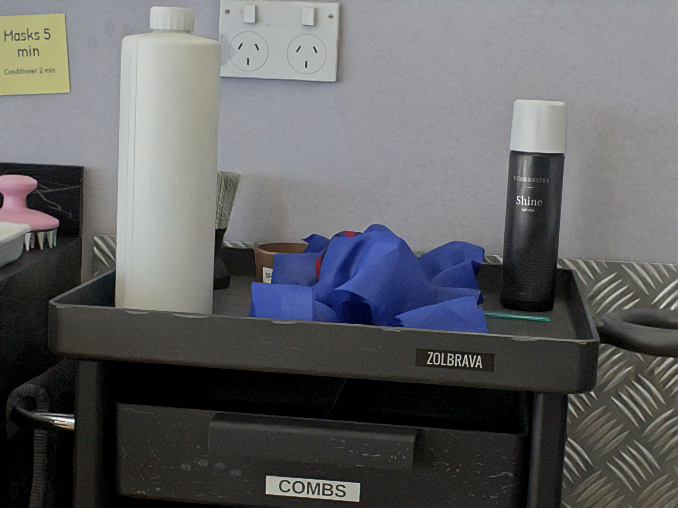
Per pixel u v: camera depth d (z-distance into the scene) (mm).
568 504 1347
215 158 1065
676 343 966
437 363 946
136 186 1043
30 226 1158
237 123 1311
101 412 1002
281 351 959
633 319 1047
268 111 1308
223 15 1289
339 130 1308
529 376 939
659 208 1306
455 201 1313
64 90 1312
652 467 1339
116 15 1301
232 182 1244
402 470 990
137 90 1034
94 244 1330
